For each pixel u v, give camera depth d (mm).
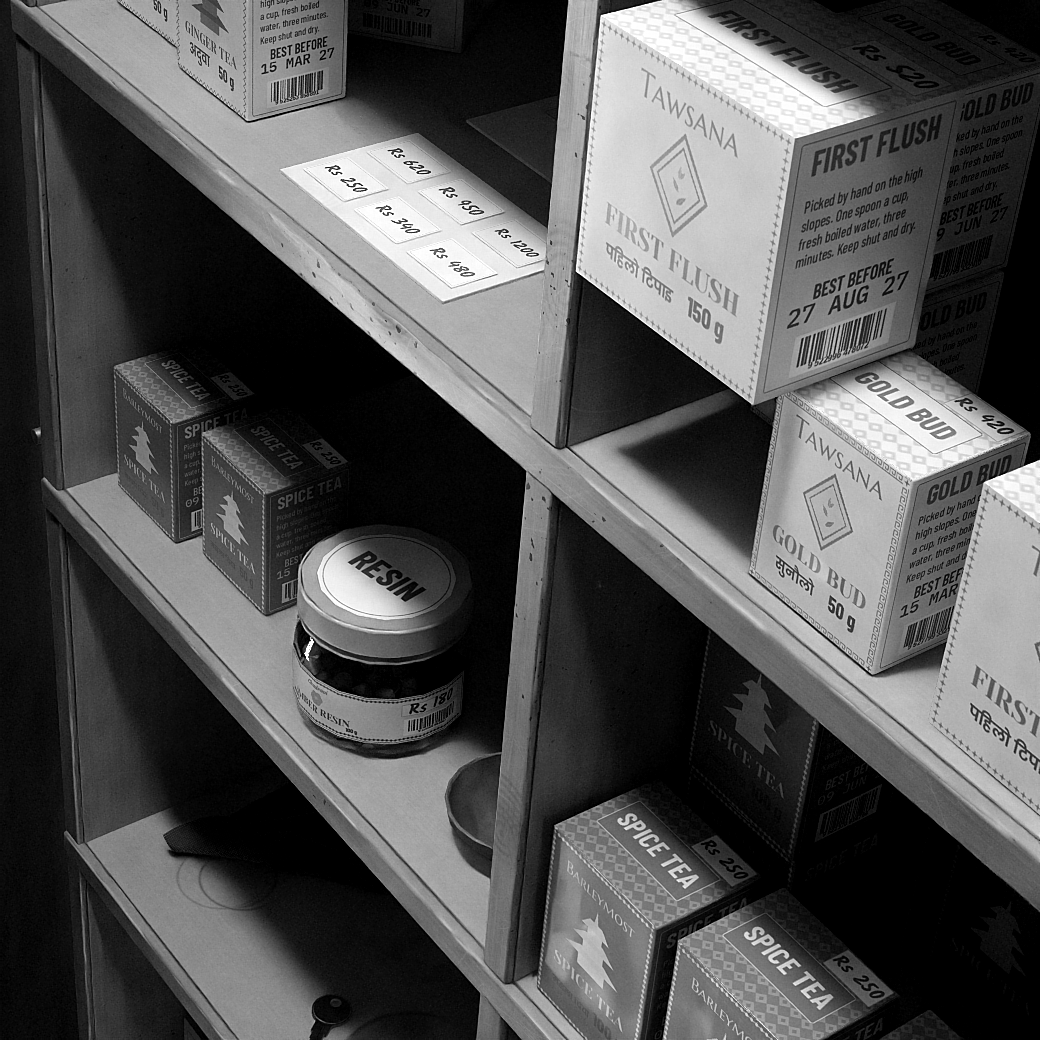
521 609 954
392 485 1381
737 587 836
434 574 1180
